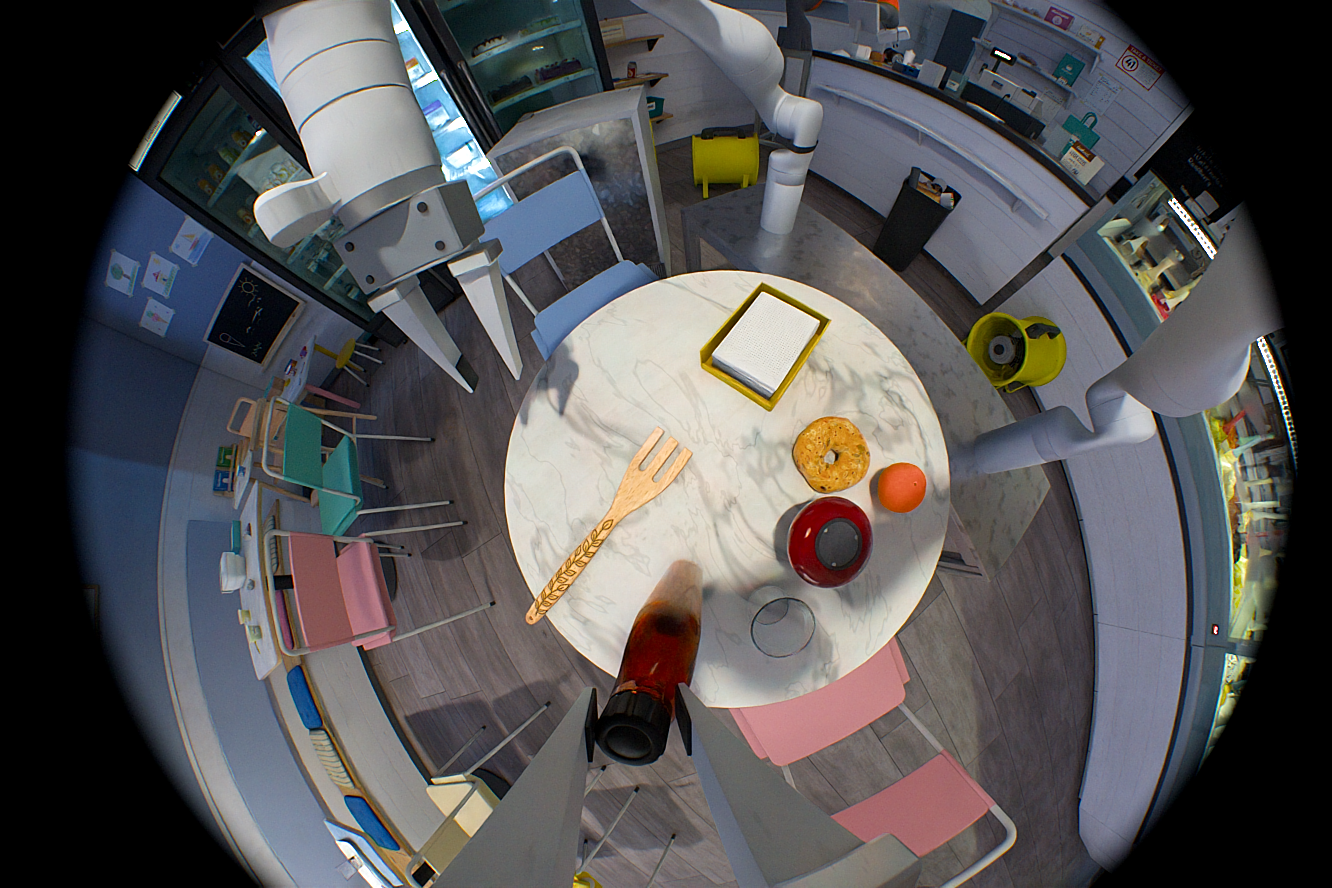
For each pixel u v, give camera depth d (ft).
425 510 3.725
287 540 2.593
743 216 2.043
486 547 3.477
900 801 0.657
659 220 2.881
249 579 1.097
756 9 2.322
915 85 1.676
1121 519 1.464
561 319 2.430
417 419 4.216
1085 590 2.011
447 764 1.654
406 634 2.004
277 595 1.946
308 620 0.997
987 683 2.107
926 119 2.040
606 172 2.066
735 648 0.857
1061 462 2.725
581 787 0.170
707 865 1.705
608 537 1.005
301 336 3.627
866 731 2.294
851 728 1.317
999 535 1.196
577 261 3.213
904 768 1.947
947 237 3.295
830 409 1.044
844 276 1.785
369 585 1.943
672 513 1.006
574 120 1.543
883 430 0.999
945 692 2.241
